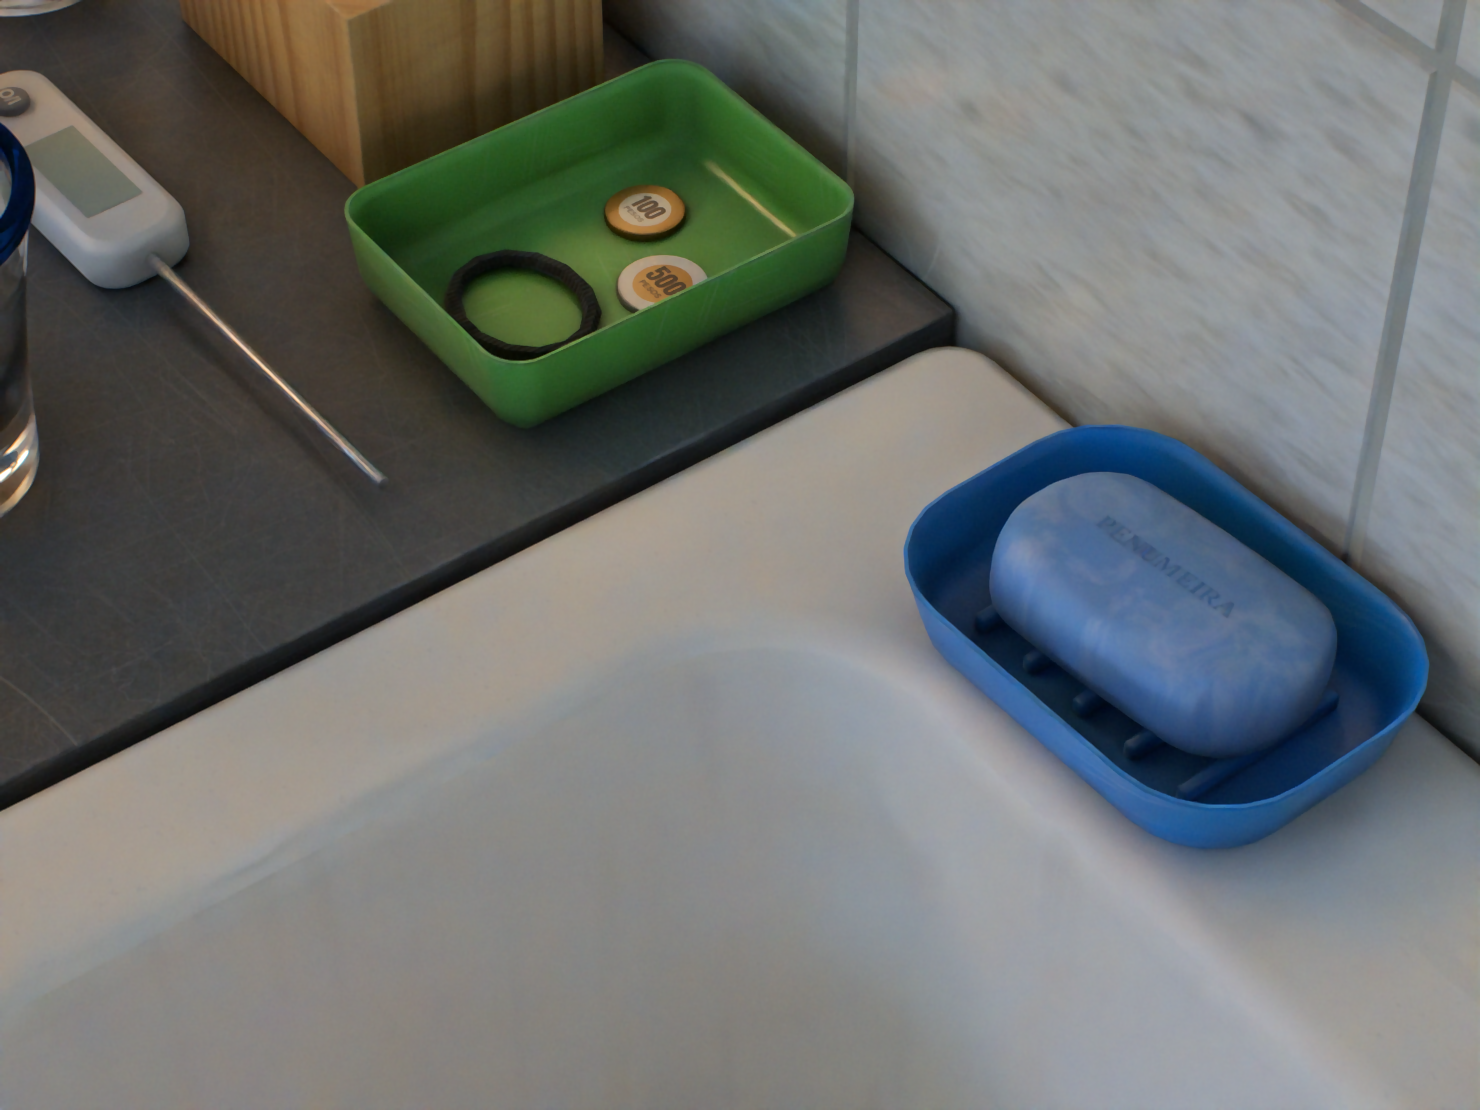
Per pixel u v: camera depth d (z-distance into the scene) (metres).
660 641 0.789
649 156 0.921
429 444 0.839
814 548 0.810
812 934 0.856
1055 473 0.806
